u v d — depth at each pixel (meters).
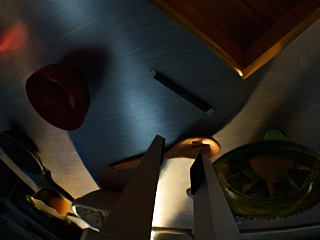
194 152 0.422
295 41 0.242
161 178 0.537
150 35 0.302
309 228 0.544
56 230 3.150
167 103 0.375
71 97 0.403
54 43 0.355
